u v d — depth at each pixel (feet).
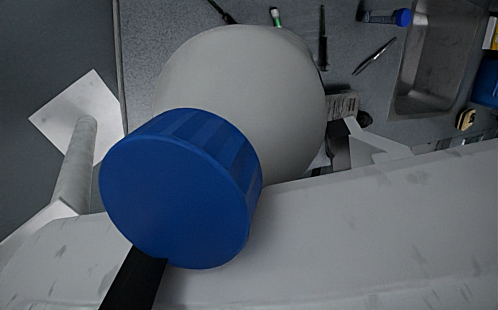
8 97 3.322
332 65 1.819
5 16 2.935
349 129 0.348
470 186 0.180
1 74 3.173
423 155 0.227
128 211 0.179
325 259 0.178
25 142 3.657
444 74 2.898
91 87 3.768
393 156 0.271
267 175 0.245
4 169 3.652
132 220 0.182
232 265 0.199
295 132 0.256
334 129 0.360
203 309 0.182
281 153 0.247
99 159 4.265
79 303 0.211
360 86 2.027
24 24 3.072
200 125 0.172
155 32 1.257
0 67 3.135
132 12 1.171
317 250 0.186
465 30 2.595
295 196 0.238
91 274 0.232
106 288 0.213
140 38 1.238
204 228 0.168
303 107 0.263
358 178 0.229
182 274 0.205
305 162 0.303
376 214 0.192
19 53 3.179
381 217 0.189
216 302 0.176
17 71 3.252
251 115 0.222
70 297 0.215
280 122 0.240
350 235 0.186
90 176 2.506
